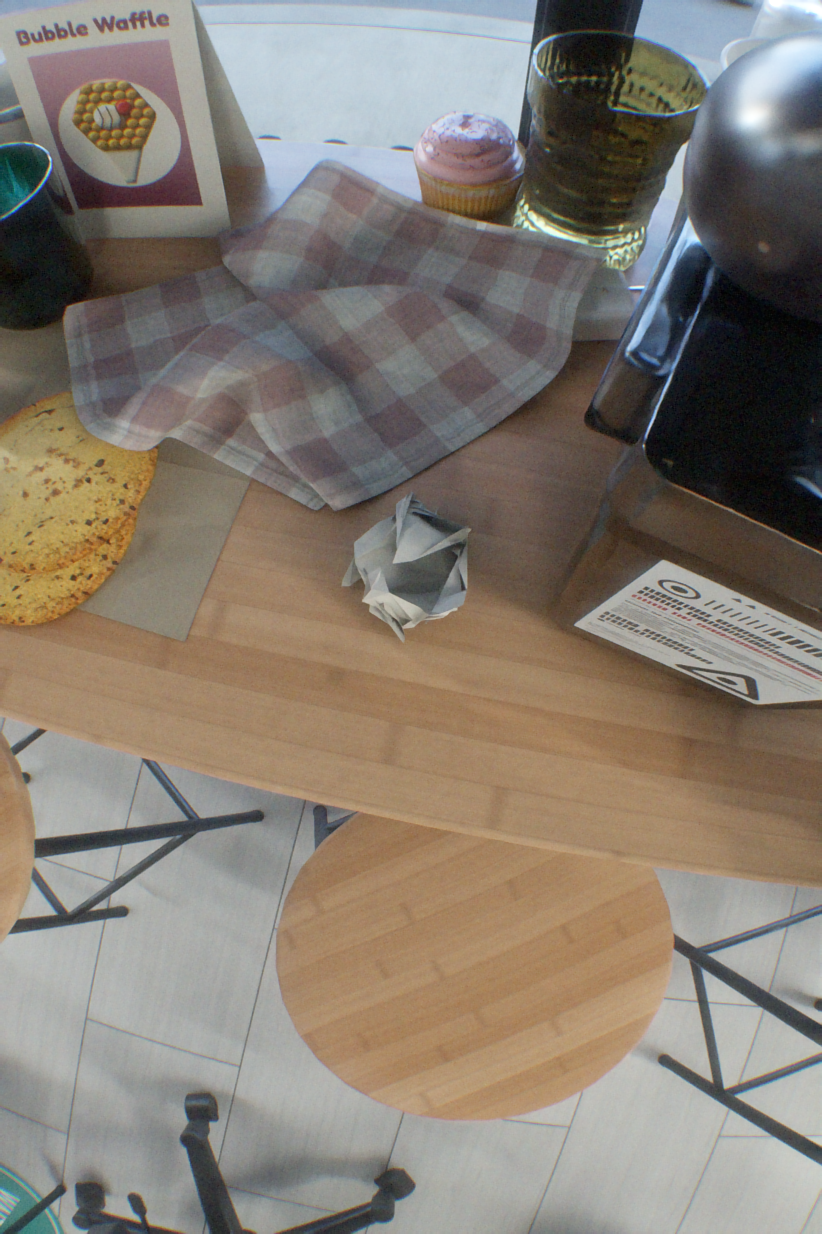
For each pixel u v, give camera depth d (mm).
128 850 1151
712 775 282
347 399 310
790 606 147
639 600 198
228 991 1097
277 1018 1087
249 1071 1064
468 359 316
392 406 317
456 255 337
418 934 520
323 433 308
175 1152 1022
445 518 285
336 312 303
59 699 291
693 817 278
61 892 1133
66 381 324
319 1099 1052
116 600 299
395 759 285
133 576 301
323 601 299
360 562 285
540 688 291
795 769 282
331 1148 1029
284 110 1541
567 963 513
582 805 280
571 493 309
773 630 169
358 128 1517
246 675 293
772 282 106
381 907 525
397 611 284
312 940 520
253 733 287
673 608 190
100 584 298
